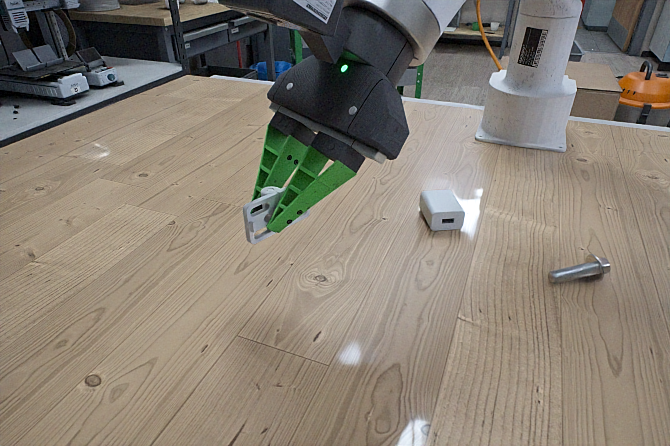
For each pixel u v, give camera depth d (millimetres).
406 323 367
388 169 605
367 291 400
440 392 312
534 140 656
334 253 447
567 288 402
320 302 388
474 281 411
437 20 298
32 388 316
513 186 563
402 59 304
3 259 441
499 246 456
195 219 501
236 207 523
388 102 275
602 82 1886
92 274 421
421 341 351
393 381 320
